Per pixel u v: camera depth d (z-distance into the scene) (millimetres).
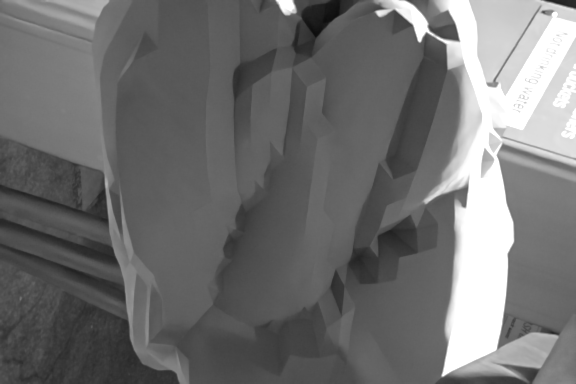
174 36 130
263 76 132
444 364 145
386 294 142
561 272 735
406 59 135
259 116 133
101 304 913
